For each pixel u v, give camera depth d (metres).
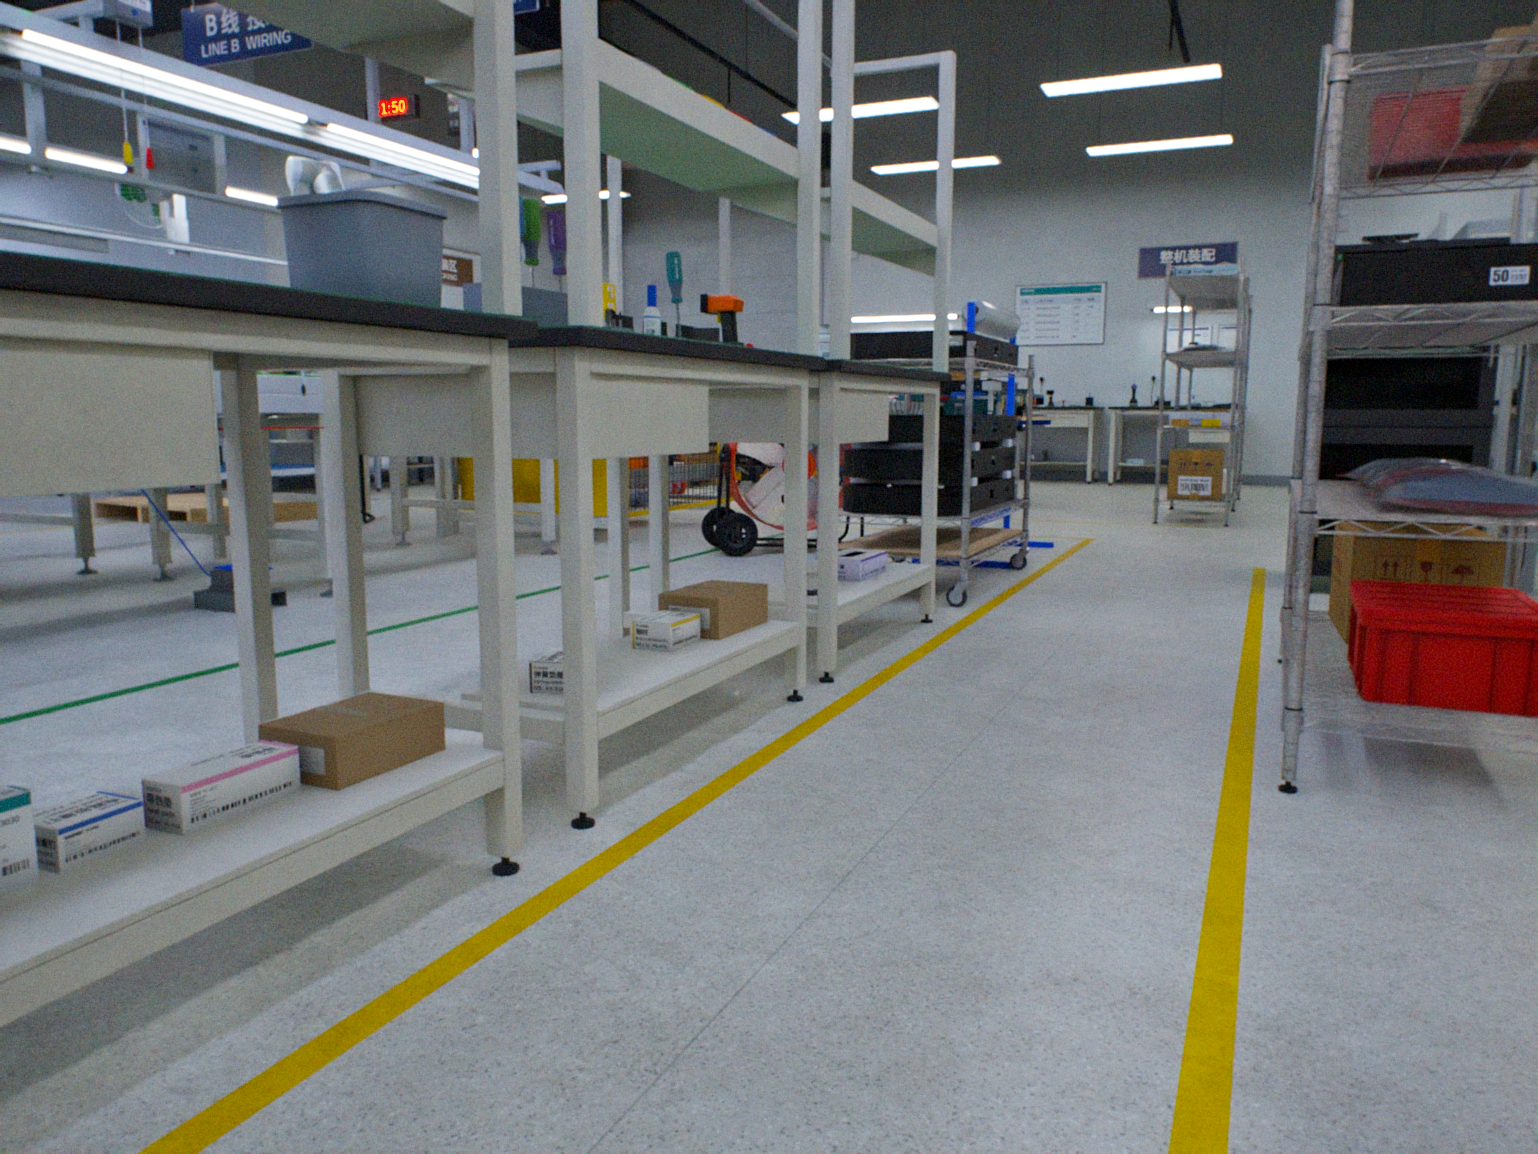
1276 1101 1.109
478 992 1.313
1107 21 10.894
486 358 1.516
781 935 1.459
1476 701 1.991
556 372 1.728
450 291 11.768
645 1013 1.268
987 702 2.642
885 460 4.050
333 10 1.434
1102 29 10.922
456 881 1.624
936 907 1.543
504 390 1.556
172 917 1.125
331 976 1.349
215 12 5.827
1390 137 2.363
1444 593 2.227
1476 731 1.878
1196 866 1.685
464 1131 1.059
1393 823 1.866
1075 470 11.576
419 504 5.665
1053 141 11.241
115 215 10.276
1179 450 7.078
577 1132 1.058
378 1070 1.156
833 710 2.565
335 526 1.953
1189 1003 1.293
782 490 5.491
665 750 2.258
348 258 1.350
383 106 7.036
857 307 12.292
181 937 1.136
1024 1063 1.172
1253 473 10.896
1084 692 2.740
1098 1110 1.093
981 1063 1.172
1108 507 8.222
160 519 4.470
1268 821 1.873
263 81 9.481
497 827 1.630
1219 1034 1.228
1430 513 1.987
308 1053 1.186
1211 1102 1.106
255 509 1.768
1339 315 2.005
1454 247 1.908
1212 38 10.546
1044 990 1.321
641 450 1.932
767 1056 1.184
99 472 1.042
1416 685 2.026
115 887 1.141
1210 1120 1.078
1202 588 4.391
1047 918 1.510
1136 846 1.763
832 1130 1.062
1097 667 3.012
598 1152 1.029
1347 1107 1.099
